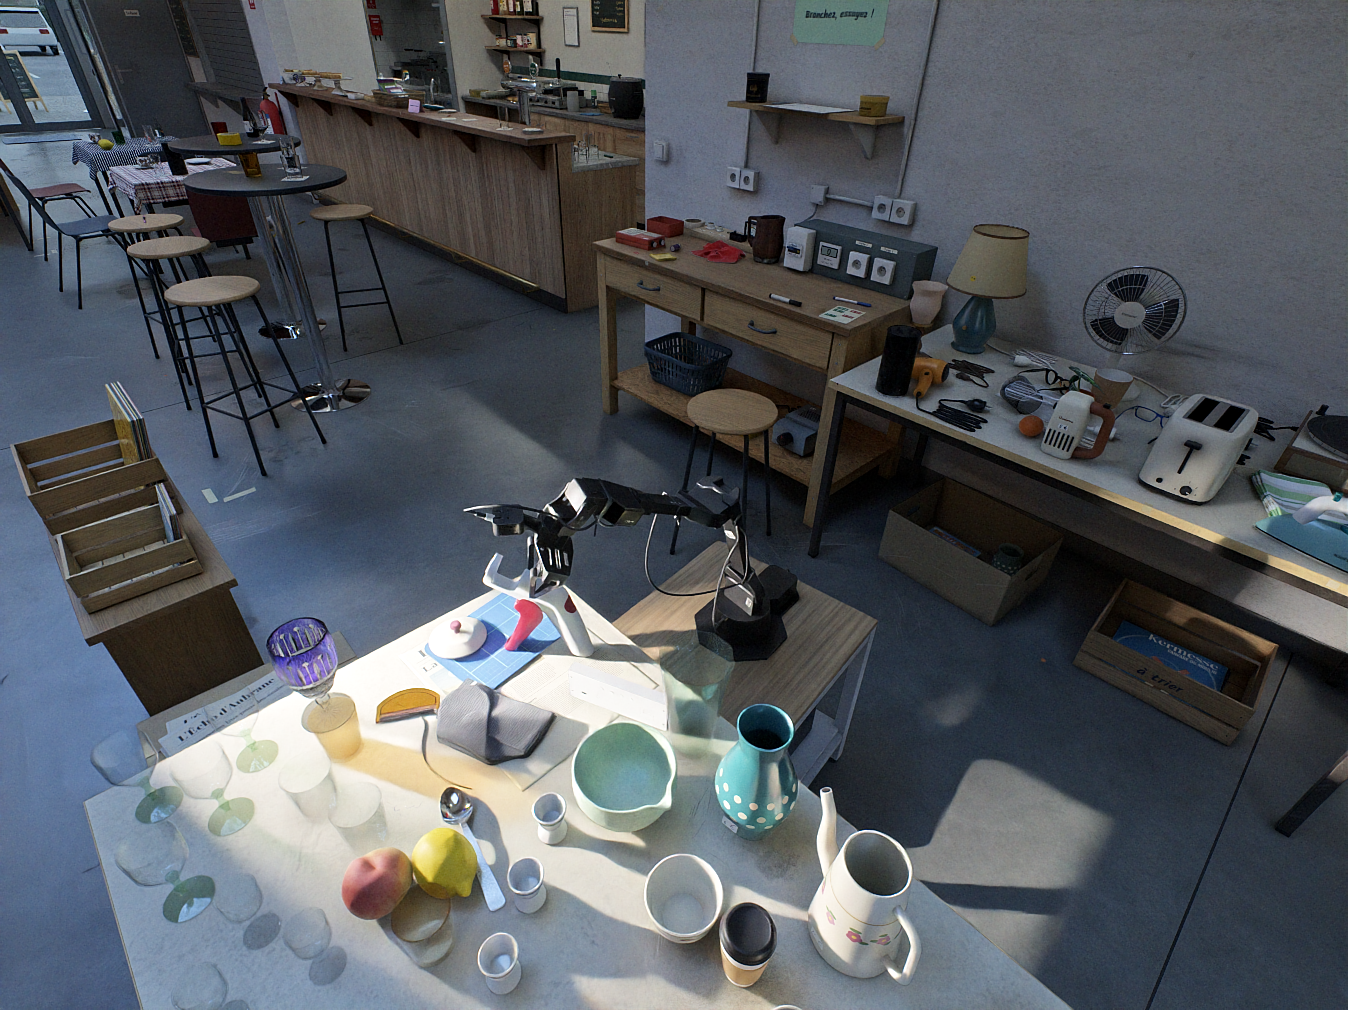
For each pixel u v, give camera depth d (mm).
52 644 2213
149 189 4513
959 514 2755
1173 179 2076
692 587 1709
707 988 828
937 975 846
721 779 937
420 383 3839
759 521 2857
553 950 858
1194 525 1642
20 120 10641
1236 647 2207
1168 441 1687
